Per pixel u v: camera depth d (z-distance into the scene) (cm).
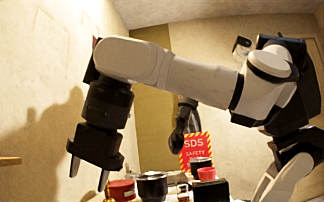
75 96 95.3
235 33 213.1
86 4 116.0
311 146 56.8
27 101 59.6
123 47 28.2
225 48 211.2
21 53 57.7
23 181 50.4
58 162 72.3
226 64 207.6
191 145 143.0
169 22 225.4
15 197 44.9
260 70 26.2
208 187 65.1
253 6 199.1
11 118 50.8
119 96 30.8
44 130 67.2
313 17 203.8
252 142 188.6
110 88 30.1
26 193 50.2
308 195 167.0
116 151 34.1
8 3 49.1
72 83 93.6
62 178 72.4
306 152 55.3
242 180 182.5
